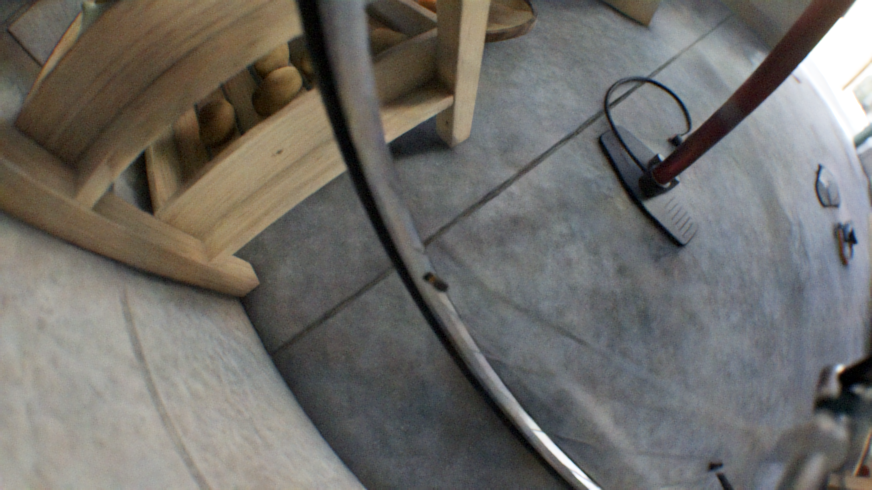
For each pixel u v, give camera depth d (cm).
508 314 12.9
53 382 6.5
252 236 31.5
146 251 20.1
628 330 37.1
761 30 73.8
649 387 34.0
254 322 38.4
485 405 34.8
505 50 55.2
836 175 48.6
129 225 17.6
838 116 66.8
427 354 37.1
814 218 42.2
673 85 54.0
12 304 5.4
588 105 50.3
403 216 23.2
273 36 15.8
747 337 34.7
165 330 20.4
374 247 41.9
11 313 5.2
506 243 41.7
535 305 38.8
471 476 31.4
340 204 44.1
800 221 42.0
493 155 46.4
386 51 29.1
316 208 43.9
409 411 34.7
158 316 20.5
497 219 42.9
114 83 11.6
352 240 42.2
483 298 39.3
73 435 5.9
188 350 21.9
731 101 21.7
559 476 27.2
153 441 11.6
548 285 39.7
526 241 41.8
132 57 11.5
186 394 18.0
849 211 43.0
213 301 31.9
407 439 33.4
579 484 25.0
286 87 31.8
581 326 37.7
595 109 50.0
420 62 32.4
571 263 40.6
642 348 36.1
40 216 9.1
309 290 40.0
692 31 65.8
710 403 31.8
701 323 36.5
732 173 46.0
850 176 49.5
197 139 33.8
